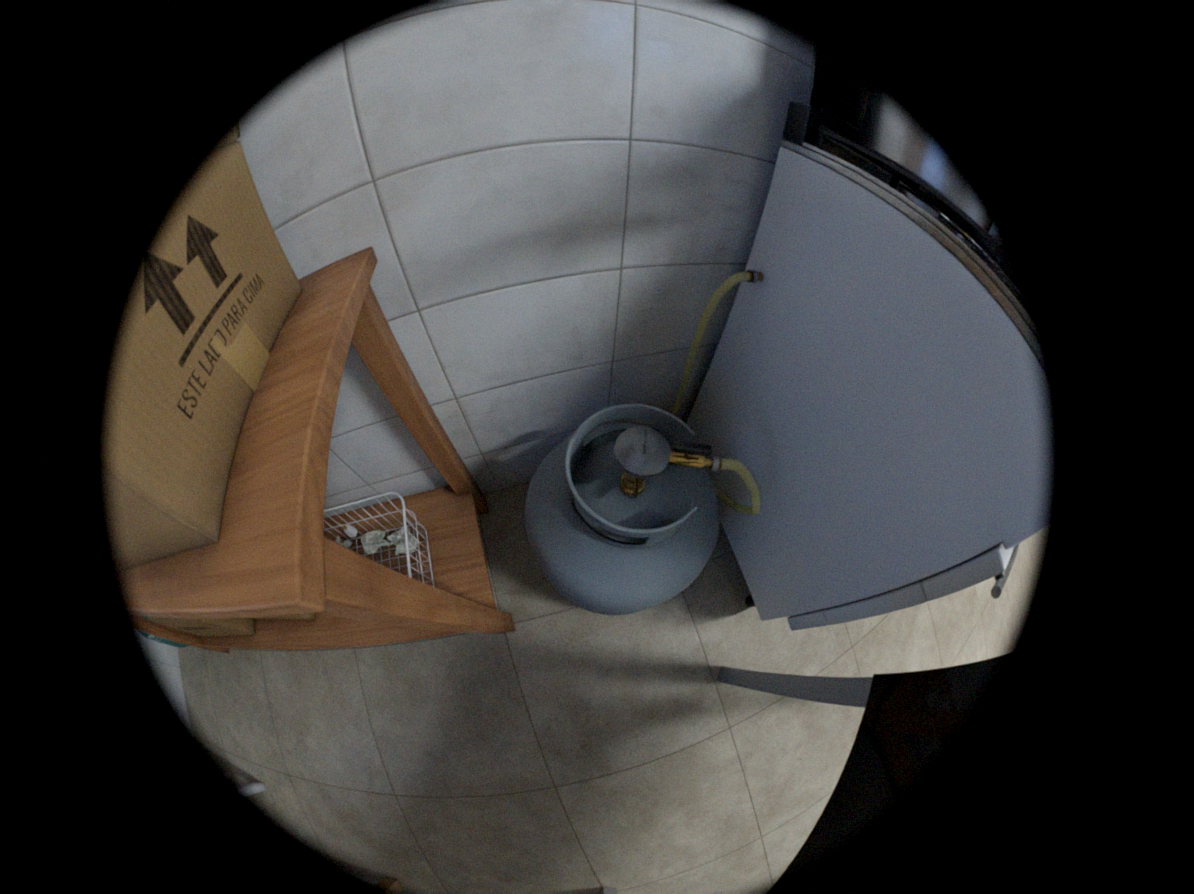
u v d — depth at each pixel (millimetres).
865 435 325
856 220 225
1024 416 95
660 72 195
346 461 621
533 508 560
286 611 122
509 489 933
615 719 630
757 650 693
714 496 567
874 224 204
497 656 709
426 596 320
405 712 615
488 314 459
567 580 508
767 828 395
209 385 132
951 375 181
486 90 191
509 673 689
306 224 239
